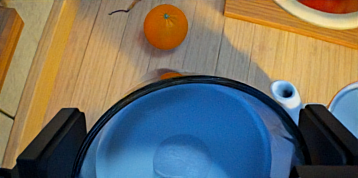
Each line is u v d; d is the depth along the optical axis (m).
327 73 0.519
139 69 0.503
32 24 0.410
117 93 0.492
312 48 0.529
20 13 0.372
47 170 0.084
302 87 0.511
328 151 0.091
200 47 0.517
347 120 0.286
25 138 0.422
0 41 0.292
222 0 0.541
